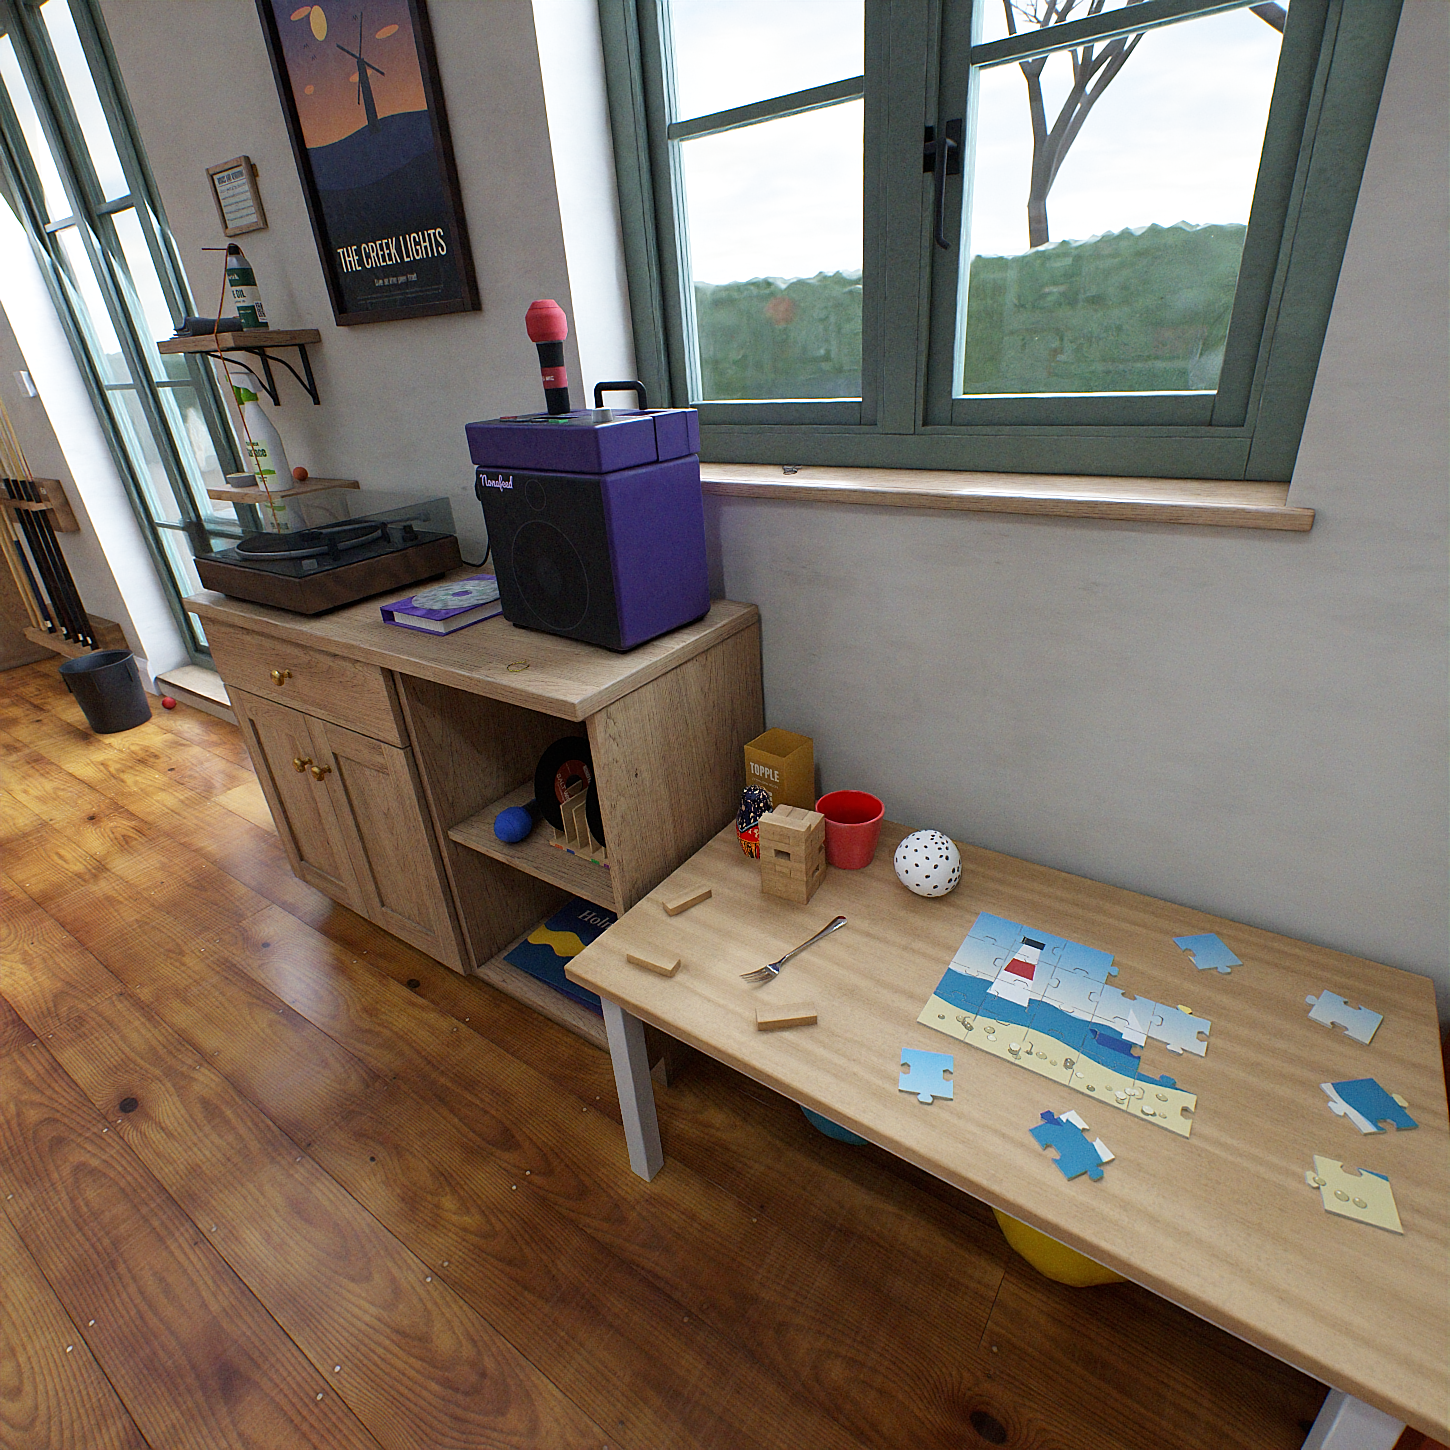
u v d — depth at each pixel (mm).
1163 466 1109
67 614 3438
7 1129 1486
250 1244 1261
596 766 1145
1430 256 780
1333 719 981
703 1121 1404
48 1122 1494
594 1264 1198
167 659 3443
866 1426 1001
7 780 2798
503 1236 1245
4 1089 1571
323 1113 1471
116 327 2704
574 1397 1049
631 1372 1070
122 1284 1218
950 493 1125
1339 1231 739
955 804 1345
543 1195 1301
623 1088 1228
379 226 1571
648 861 1278
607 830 1191
